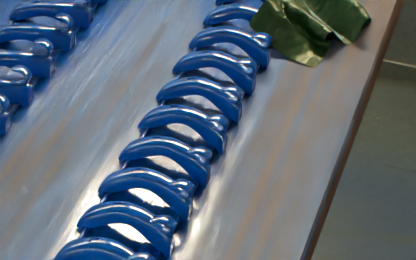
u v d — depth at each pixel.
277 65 2.344
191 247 1.903
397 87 3.831
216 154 2.103
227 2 2.515
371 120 3.677
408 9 3.742
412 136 3.618
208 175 2.023
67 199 1.987
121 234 1.922
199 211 1.976
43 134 2.130
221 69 2.269
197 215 1.967
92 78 2.281
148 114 2.145
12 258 1.866
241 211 1.980
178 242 1.912
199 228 1.941
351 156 3.524
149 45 2.384
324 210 2.034
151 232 1.877
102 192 1.997
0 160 2.064
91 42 2.384
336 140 2.152
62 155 2.083
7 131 2.133
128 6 2.504
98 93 2.241
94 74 2.292
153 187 1.962
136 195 2.003
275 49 2.391
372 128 3.643
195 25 2.453
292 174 2.066
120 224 1.941
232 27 2.356
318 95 2.266
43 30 2.322
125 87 2.261
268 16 2.370
